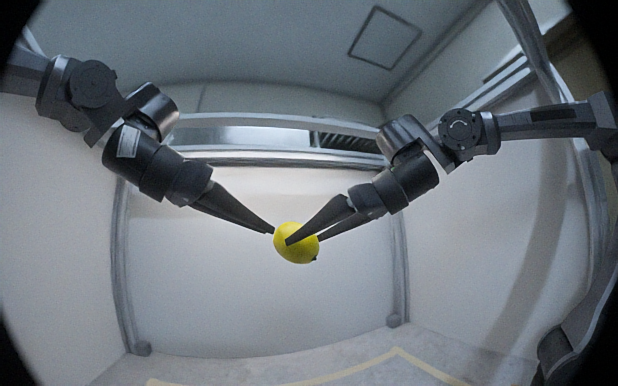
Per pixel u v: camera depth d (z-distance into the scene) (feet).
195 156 1.373
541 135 0.267
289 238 0.894
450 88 3.045
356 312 1.534
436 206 1.370
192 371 0.844
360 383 0.798
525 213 0.585
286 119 1.239
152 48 2.545
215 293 1.270
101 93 0.253
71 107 0.179
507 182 0.722
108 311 0.738
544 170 0.442
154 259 1.181
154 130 0.489
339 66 4.234
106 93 0.270
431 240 1.407
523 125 0.301
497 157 0.785
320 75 4.572
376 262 1.720
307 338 1.358
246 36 3.086
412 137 0.683
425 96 3.870
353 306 1.543
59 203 0.454
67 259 0.469
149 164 0.432
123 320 0.847
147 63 2.883
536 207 0.507
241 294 1.328
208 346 1.112
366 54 3.746
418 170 0.635
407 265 1.667
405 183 0.663
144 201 1.263
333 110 5.070
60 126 0.396
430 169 0.610
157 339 0.978
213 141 1.993
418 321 1.389
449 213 1.229
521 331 0.402
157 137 0.515
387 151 0.771
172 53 2.935
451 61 2.771
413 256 1.615
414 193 0.665
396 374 0.796
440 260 1.280
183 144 1.877
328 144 3.230
